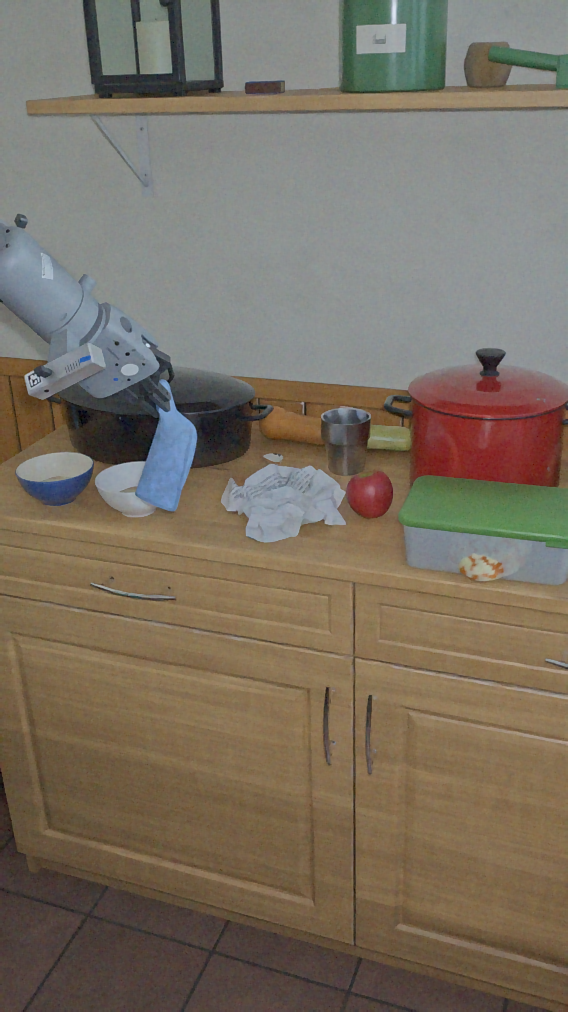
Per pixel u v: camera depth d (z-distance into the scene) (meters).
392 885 1.522
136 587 1.453
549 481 1.438
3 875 1.870
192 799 1.601
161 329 1.814
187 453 1.235
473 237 1.548
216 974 1.653
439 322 1.624
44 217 1.802
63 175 1.753
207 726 1.520
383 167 1.552
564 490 1.299
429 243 1.576
